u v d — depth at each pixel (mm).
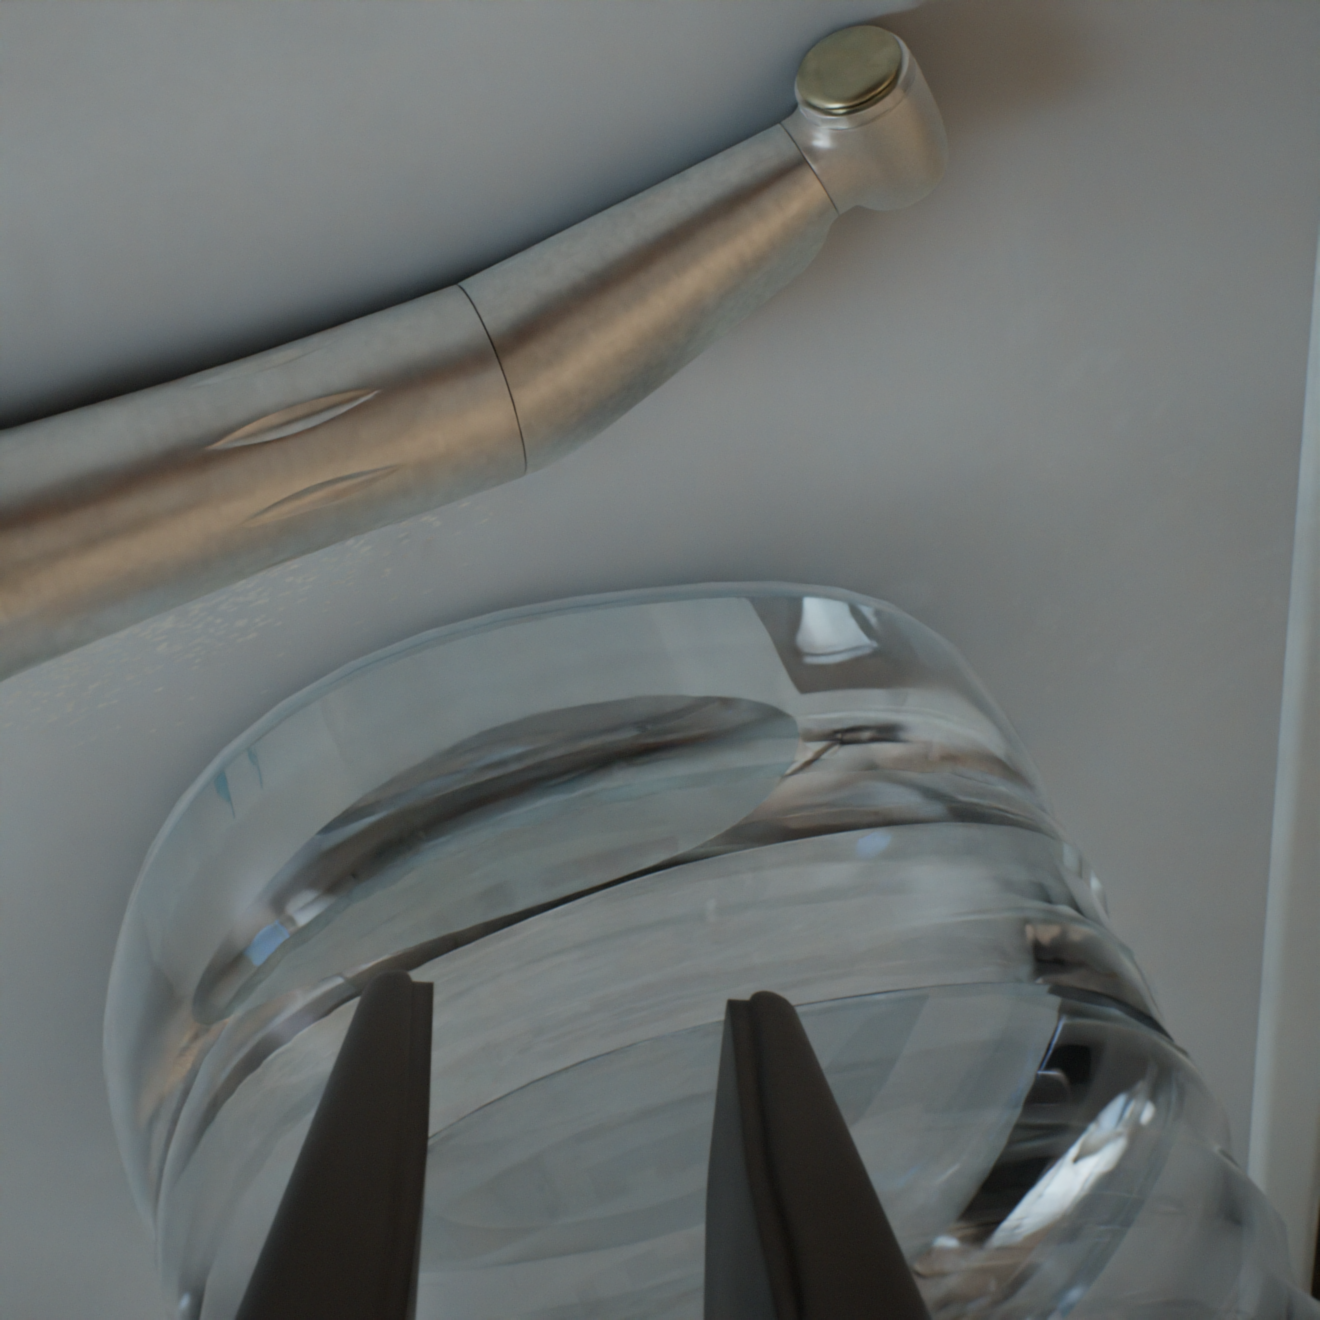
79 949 313
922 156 259
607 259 258
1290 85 281
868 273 281
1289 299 301
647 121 260
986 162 276
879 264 280
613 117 259
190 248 255
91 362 260
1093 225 285
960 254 283
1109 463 309
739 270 259
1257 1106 408
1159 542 321
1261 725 349
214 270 257
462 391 256
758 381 286
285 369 257
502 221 263
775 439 292
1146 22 270
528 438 259
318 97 248
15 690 284
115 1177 342
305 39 244
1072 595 322
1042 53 269
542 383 257
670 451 289
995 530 311
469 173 258
